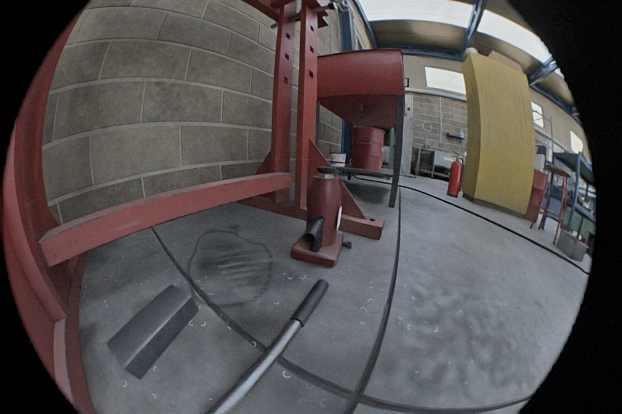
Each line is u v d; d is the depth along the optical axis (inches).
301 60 17.13
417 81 134.97
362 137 38.84
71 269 4.93
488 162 37.02
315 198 14.30
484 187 40.68
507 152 29.20
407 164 134.63
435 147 151.03
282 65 19.50
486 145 35.66
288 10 15.23
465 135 122.25
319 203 14.21
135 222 8.20
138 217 8.37
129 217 7.76
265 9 13.60
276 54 18.58
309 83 19.06
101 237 5.89
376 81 25.74
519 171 26.58
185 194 11.46
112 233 6.66
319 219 13.91
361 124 58.30
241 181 16.21
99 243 5.74
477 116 35.93
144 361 3.63
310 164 22.97
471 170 47.70
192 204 12.17
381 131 37.54
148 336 4.62
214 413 2.74
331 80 30.67
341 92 30.56
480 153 38.50
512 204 31.99
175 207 10.90
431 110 138.85
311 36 16.26
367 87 27.25
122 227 7.33
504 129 27.09
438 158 136.49
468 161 50.70
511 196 31.89
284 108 22.72
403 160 135.80
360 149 40.30
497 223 22.67
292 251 15.02
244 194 16.88
